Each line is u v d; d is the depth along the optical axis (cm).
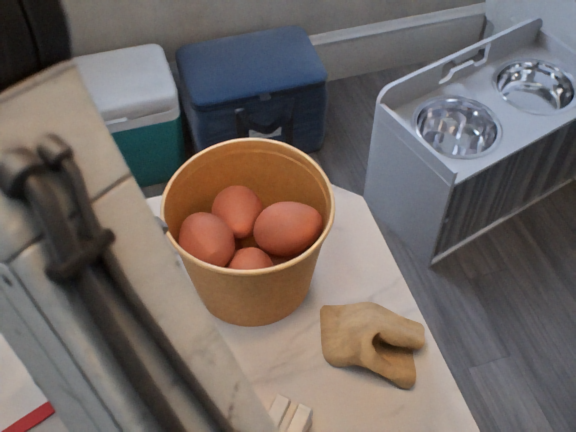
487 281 191.4
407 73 246.8
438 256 194.6
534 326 182.7
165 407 19.9
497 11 235.2
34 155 17.7
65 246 17.9
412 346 73.5
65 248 17.9
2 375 74.4
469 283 191.0
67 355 19.4
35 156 17.7
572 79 191.9
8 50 17.6
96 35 203.5
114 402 19.8
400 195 189.1
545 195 209.7
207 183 78.8
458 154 179.3
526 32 196.1
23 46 17.9
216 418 21.5
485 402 169.2
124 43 208.6
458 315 184.5
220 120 196.9
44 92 18.4
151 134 195.6
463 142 184.4
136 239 20.4
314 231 72.9
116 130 190.2
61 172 18.7
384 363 71.9
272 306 74.6
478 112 185.5
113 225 19.8
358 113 233.4
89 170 19.3
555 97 195.9
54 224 17.6
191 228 72.0
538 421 166.3
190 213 78.6
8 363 75.3
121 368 19.2
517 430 164.9
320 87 199.8
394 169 185.8
